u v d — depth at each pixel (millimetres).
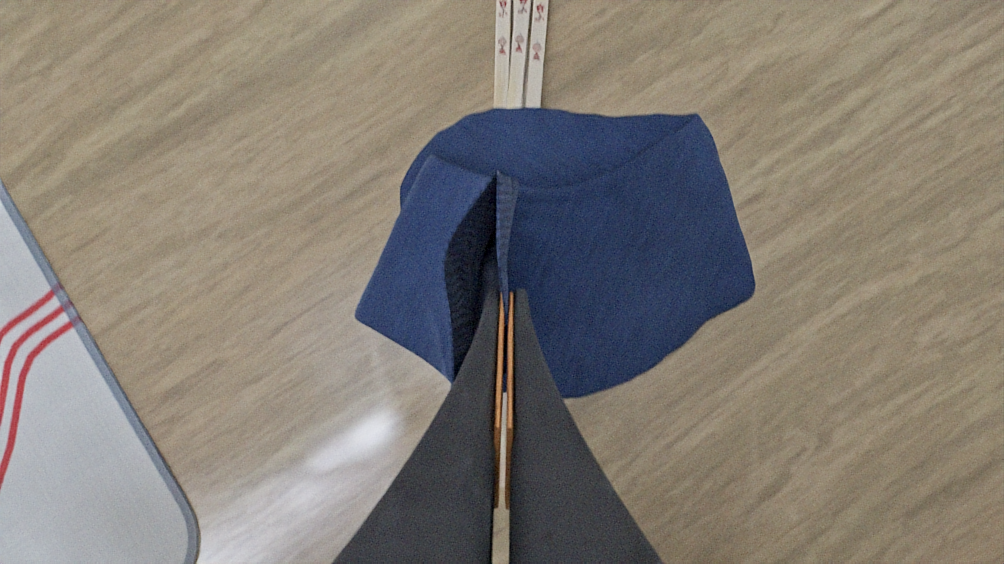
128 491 278
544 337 274
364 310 273
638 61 293
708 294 278
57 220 291
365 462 280
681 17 294
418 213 271
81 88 295
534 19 285
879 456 277
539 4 285
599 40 294
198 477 281
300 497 279
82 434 280
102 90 295
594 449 279
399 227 274
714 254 275
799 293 283
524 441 136
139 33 297
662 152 275
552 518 118
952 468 276
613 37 294
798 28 293
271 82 294
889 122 289
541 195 275
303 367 284
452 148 285
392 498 121
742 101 291
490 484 130
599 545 113
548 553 112
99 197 291
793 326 282
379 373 283
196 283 287
